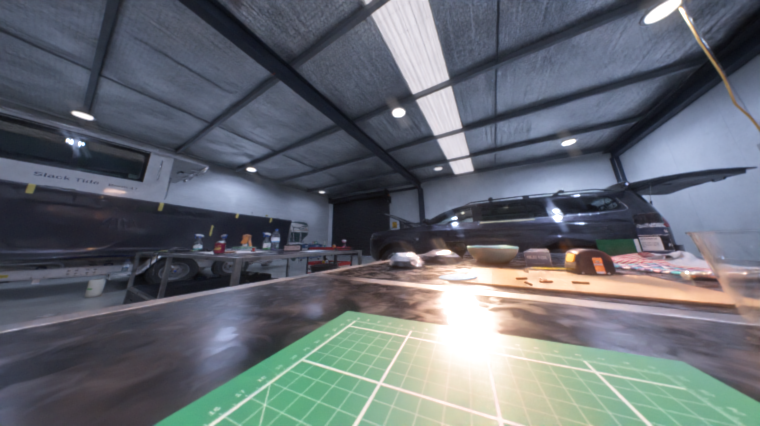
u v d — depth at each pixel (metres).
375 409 0.077
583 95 3.948
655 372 0.097
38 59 3.252
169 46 3.046
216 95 4.013
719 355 0.114
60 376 0.101
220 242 1.430
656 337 0.136
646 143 4.885
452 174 8.417
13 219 2.239
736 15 2.610
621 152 5.672
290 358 0.112
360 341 0.131
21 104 4.266
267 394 0.085
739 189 3.238
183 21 2.712
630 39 2.926
